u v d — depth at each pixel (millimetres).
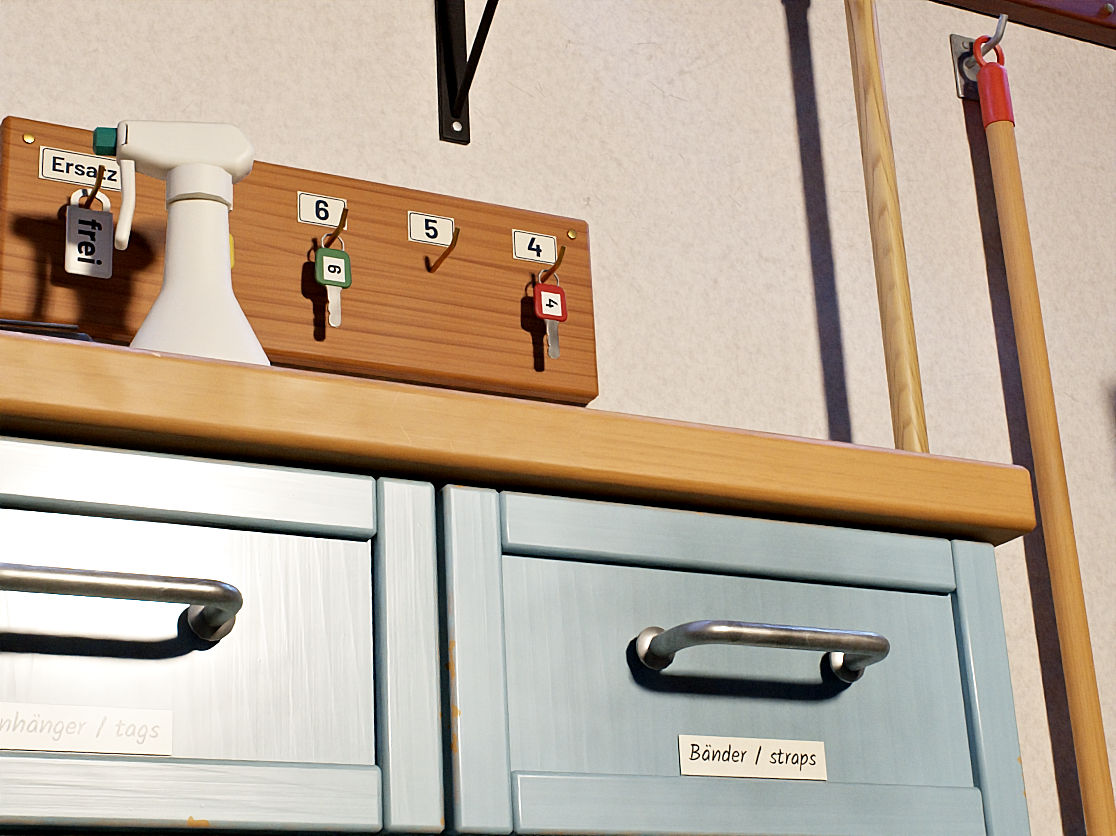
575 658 836
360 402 804
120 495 757
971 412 1536
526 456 833
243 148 1127
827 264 1516
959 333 1558
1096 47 1751
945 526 943
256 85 1326
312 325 1265
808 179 1535
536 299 1330
